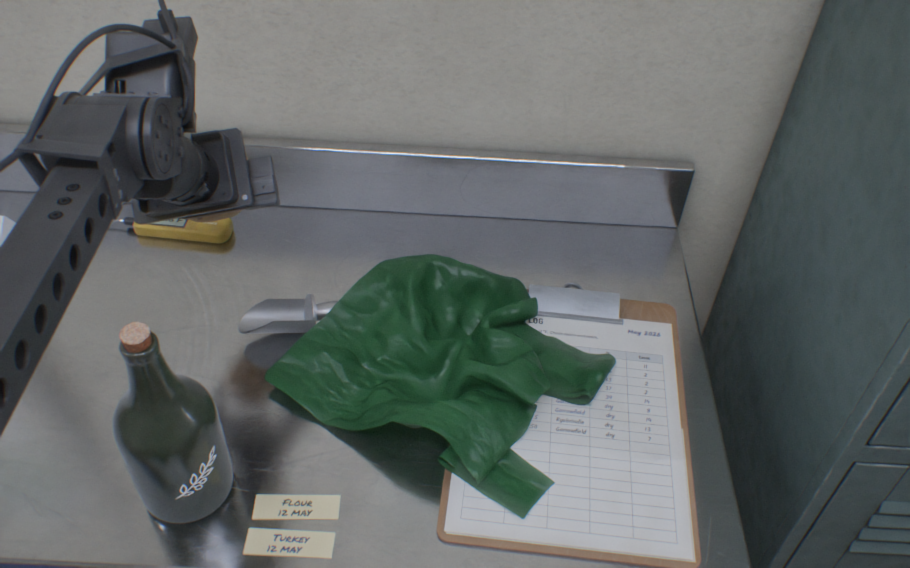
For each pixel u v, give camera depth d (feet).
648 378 2.853
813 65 2.850
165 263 3.163
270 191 2.535
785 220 3.021
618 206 3.367
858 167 2.483
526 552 2.405
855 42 2.547
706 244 3.591
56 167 1.724
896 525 2.743
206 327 2.949
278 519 2.443
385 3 2.865
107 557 2.339
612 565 2.389
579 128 3.196
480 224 3.401
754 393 3.236
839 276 2.567
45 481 2.496
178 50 2.037
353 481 2.543
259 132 3.258
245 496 2.491
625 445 2.657
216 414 2.285
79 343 2.873
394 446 2.637
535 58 2.993
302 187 3.351
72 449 2.578
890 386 2.261
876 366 2.312
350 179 3.315
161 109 1.922
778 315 3.038
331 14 2.900
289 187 3.353
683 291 3.181
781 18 2.856
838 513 2.727
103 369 2.799
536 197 3.348
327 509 2.468
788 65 2.980
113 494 2.476
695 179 3.349
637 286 3.189
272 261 3.196
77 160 1.749
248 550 2.367
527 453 2.620
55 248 1.511
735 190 3.381
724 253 3.624
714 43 2.929
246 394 2.753
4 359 1.313
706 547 2.441
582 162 3.231
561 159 3.239
